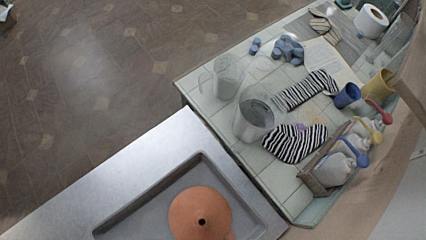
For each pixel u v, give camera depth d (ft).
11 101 5.352
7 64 6.037
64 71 5.760
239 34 6.242
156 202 1.644
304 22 2.602
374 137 1.182
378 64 2.330
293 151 1.816
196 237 1.407
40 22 6.905
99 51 6.033
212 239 1.436
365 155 1.127
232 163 1.788
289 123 1.973
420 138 0.909
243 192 1.681
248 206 1.526
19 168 4.476
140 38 6.206
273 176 1.761
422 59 0.584
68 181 4.397
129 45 6.094
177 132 1.914
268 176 1.763
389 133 1.413
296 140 1.835
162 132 1.915
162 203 1.641
